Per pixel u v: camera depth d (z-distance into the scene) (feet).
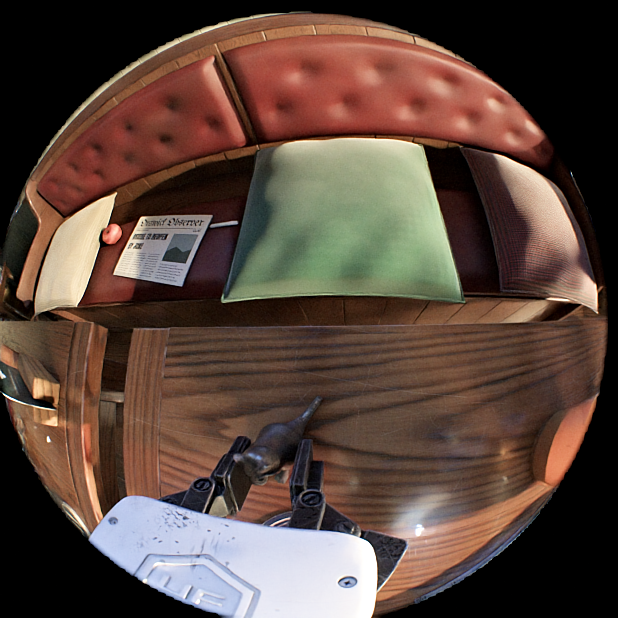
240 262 1.442
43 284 1.852
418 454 0.498
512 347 0.520
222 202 2.064
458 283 1.282
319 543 0.195
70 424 0.678
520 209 1.179
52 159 1.390
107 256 2.214
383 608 0.314
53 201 2.041
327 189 1.375
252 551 0.182
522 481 0.395
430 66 0.928
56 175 1.614
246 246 1.449
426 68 0.967
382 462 0.509
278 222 1.386
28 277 1.949
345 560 0.169
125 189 2.427
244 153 2.145
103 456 0.904
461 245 1.589
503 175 1.284
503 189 1.267
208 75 1.176
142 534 0.172
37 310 1.999
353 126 1.684
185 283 1.878
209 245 1.929
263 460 0.366
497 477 0.428
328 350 0.608
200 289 1.884
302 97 1.450
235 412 0.600
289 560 0.172
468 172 1.931
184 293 1.927
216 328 0.675
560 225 1.043
